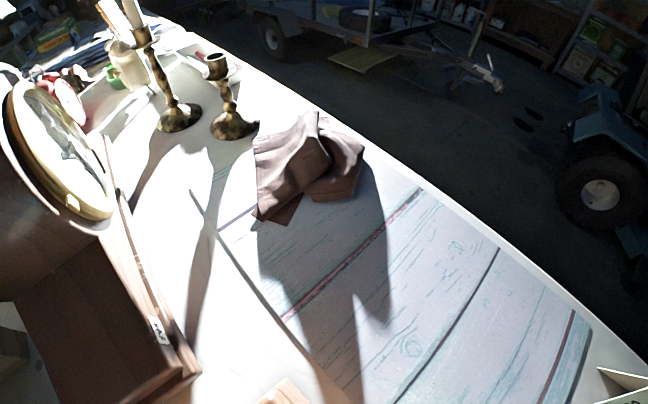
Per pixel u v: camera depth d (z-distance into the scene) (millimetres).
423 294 224
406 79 1991
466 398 163
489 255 248
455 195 1217
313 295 223
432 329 203
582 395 146
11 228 96
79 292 143
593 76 2205
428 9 3442
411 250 253
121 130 380
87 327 137
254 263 241
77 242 143
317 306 217
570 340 182
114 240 186
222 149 346
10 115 97
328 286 229
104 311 146
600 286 866
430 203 292
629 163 744
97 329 139
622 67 1789
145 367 135
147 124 388
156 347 144
